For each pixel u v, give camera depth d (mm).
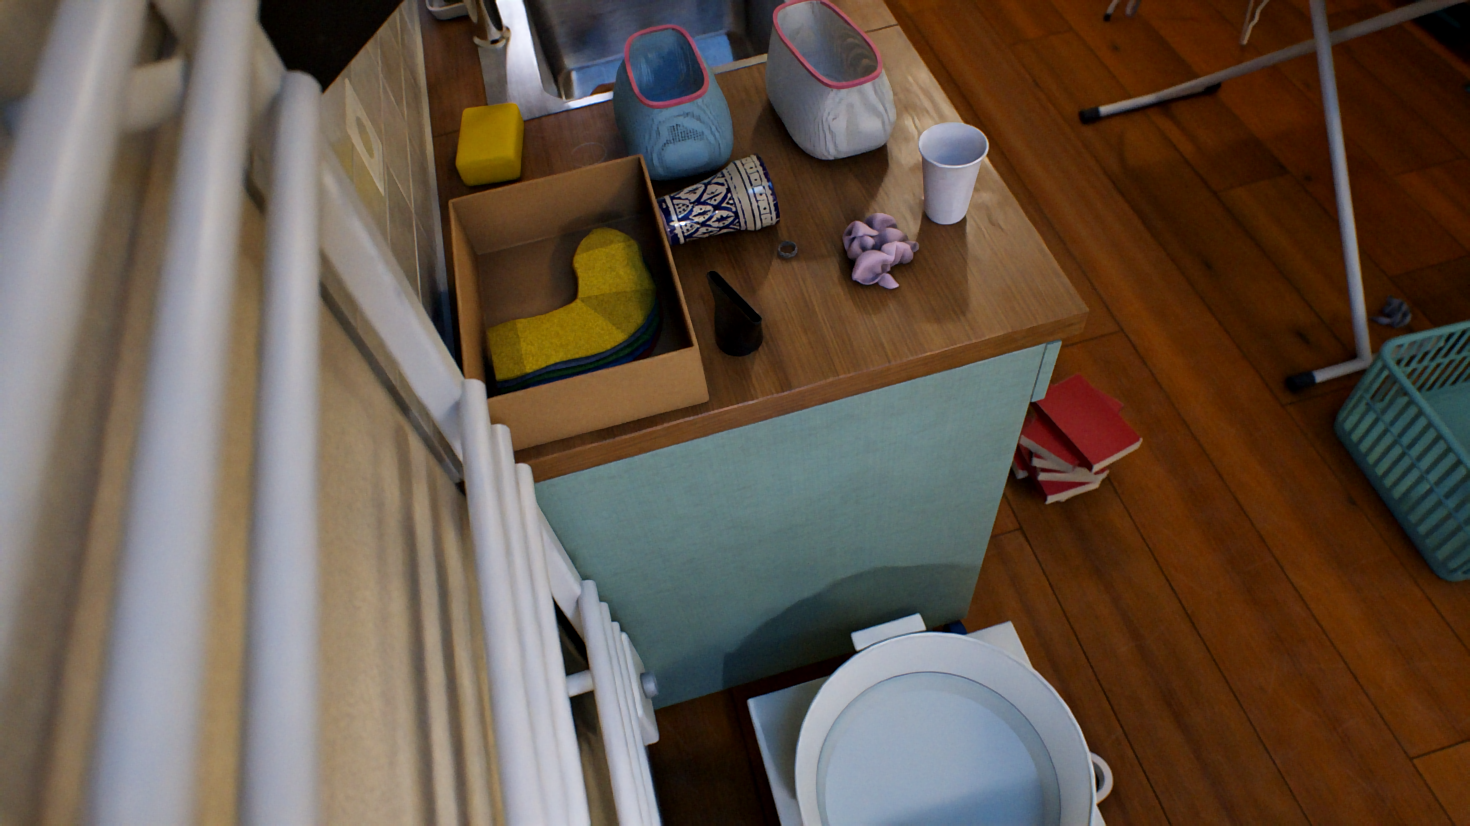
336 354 638
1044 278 938
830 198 1032
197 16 378
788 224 1014
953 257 966
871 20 1219
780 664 1505
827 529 1148
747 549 1134
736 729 1591
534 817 488
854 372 892
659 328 934
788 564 1201
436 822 579
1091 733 1534
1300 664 1567
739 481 997
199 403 257
